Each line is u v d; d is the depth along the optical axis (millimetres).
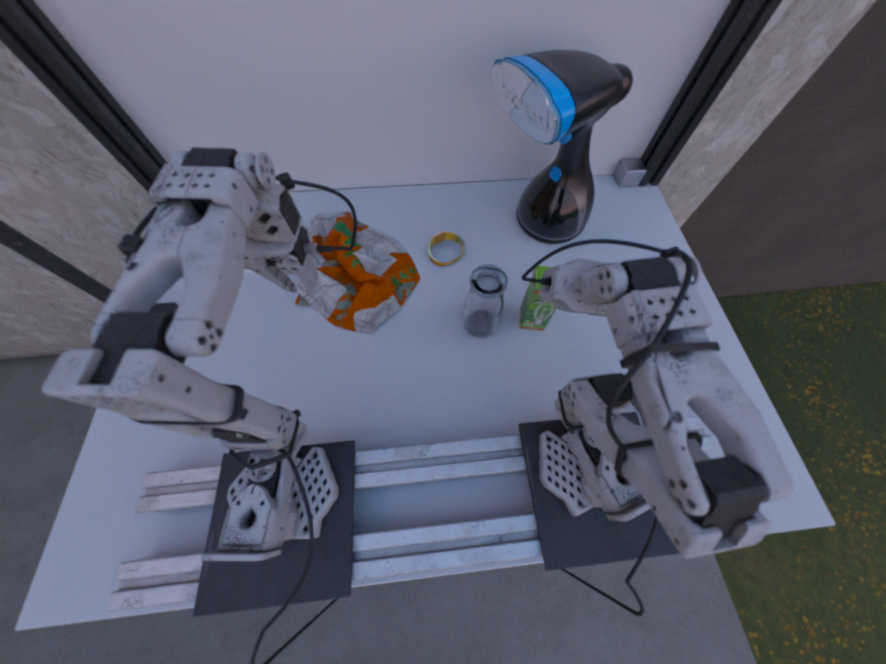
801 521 407
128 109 486
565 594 1020
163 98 478
